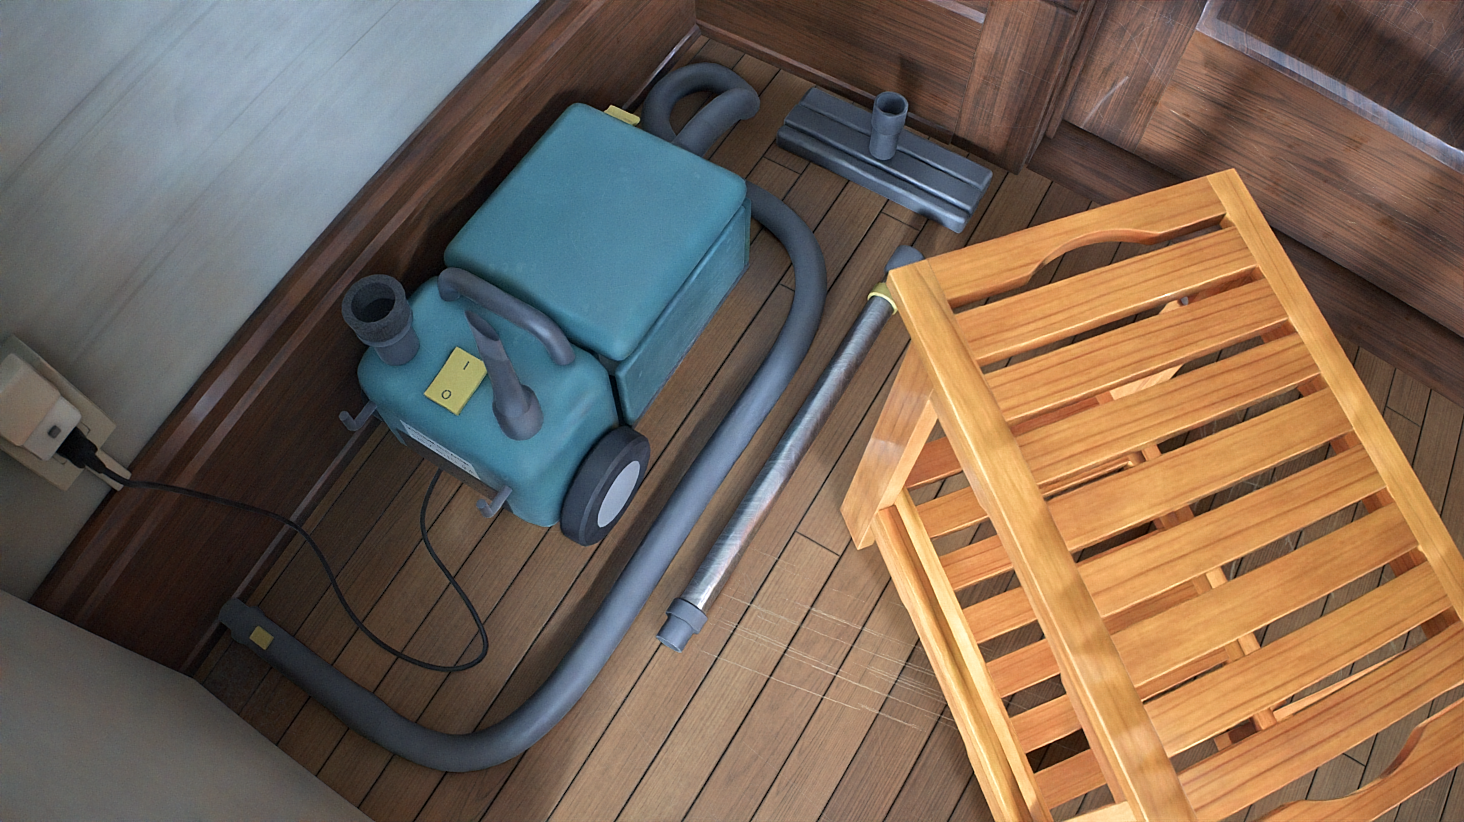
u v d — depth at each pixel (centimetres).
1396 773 55.6
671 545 105.8
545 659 104.4
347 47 83.4
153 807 50.6
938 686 102.9
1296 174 115.5
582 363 95.2
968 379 67.2
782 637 105.2
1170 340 68.5
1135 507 63.9
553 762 100.1
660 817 98.0
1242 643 89.7
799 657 104.3
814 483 111.9
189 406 86.9
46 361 69.9
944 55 119.1
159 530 88.3
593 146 105.2
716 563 104.8
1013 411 66.4
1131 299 69.6
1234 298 69.8
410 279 107.8
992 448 65.4
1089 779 85.2
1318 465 64.9
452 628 105.7
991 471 64.8
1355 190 111.7
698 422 115.0
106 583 84.8
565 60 112.9
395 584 107.6
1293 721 57.6
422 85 95.6
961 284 69.6
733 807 98.3
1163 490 64.3
